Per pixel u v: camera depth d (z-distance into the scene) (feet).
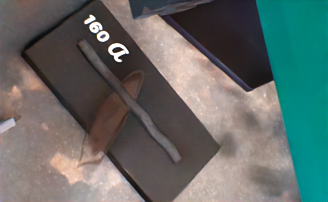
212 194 1.136
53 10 1.075
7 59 1.008
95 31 1.075
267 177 1.211
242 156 1.194
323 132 0.278
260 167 1.209
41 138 1.000
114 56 1.081
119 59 1.085
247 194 1.175
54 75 1.014
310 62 0.275
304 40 0.275
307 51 0.275
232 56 1.163
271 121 1.255
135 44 1.110
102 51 1.072
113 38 1.090
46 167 0.991
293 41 0.280
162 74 1.153
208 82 1.202
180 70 1.176
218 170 1.157
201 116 1.171
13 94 0.997
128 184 1.056
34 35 1.044
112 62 1.076
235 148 1.191
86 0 1.114
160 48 1.167
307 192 0.298
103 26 1.087
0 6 1.027
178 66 1.176
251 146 1.212
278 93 0.300
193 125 1.125
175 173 1.078
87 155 1.032
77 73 1.036
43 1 1.070
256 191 1.188
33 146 0.990
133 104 1.063
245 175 1.185
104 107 1.041
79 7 1.102
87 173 1.024
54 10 1.076
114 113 1.047
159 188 1.054
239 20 1.066
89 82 1.043
